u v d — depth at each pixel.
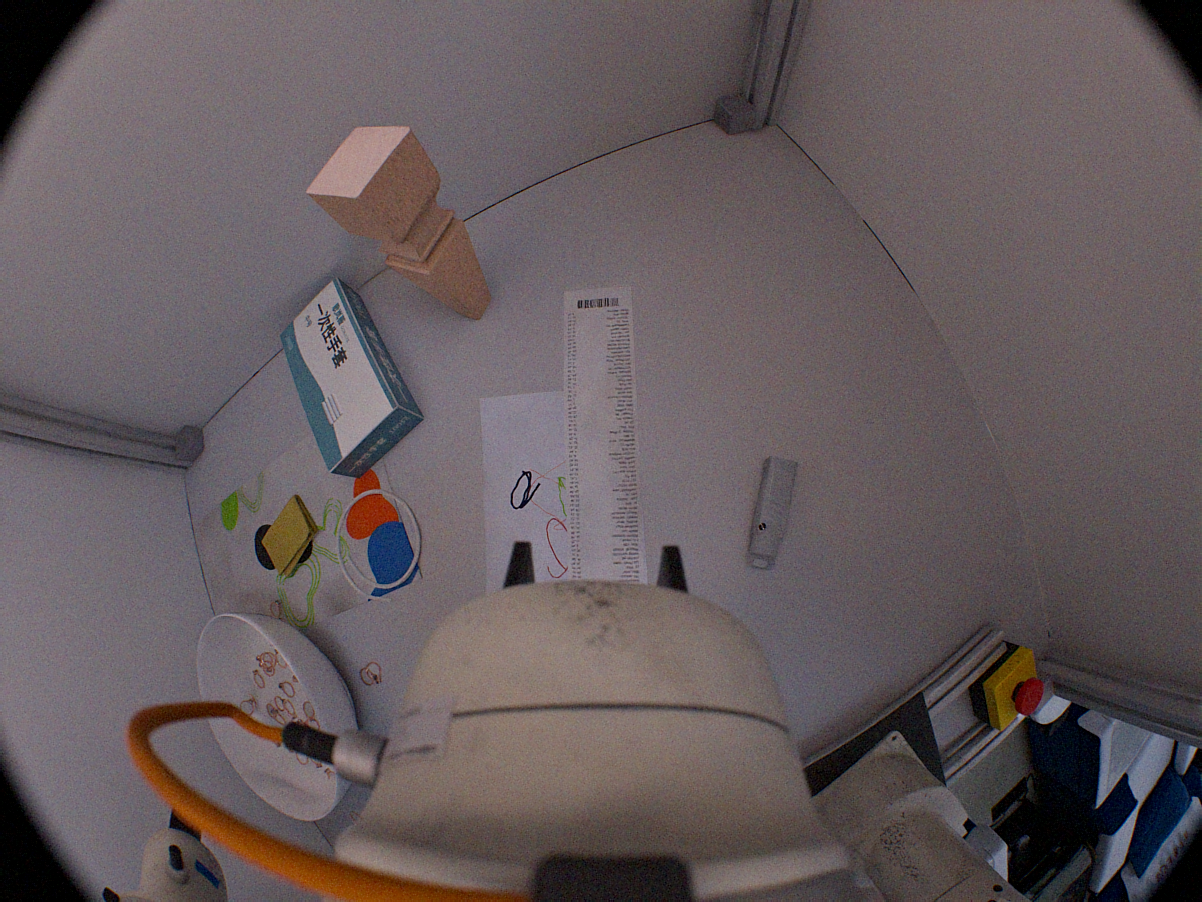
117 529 0.272
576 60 0.287
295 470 0.404
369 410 0.349
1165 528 0.133
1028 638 0.314
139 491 0.329
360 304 0.410
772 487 0.345
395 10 0.165
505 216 0.427
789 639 0.347
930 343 0.372
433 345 0.411
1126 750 0.391
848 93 0.289
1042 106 0.118
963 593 0.334
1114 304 0.146
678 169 0.420
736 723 0.052
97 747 0.113
